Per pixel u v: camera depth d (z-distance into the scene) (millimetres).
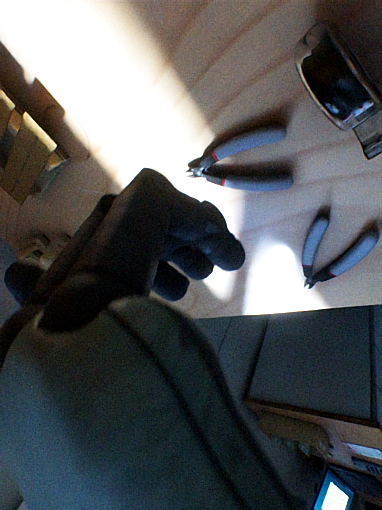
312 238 295
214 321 1342
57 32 274
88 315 50
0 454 72
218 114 263
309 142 246
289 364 1331
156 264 74
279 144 258
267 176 277
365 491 1437
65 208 498
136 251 66
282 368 1338
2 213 628
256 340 1555
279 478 55
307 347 1341
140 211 79
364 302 349
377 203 257
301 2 186
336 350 1236
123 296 57
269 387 1303
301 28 195
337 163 248
